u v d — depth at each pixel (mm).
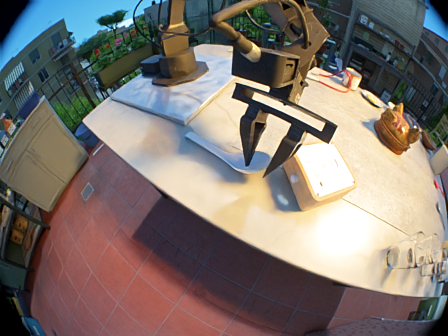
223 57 545
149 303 636
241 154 272
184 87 405
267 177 261
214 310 646
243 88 201
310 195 192
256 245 202
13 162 363
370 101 437
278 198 240
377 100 439
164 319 586
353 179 198
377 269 151
